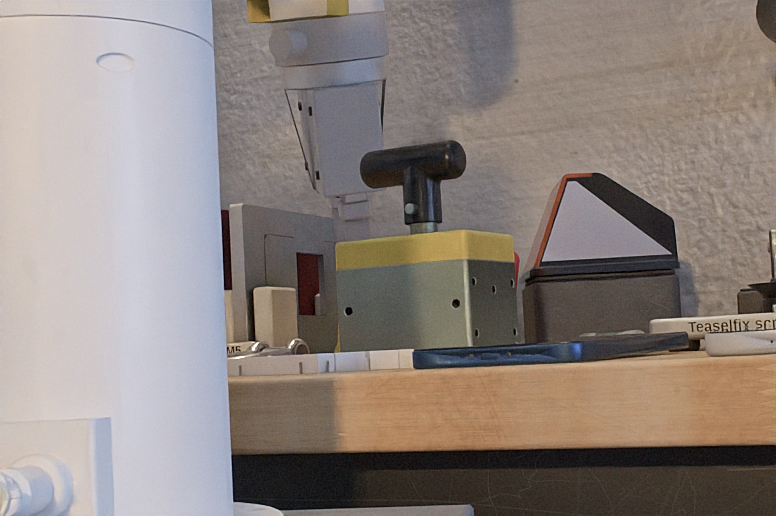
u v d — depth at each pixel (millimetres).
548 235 899
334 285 1052
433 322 721
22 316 357
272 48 830
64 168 361
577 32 1083
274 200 1193
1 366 356
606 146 1069
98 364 360
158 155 375
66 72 363
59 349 357
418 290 727
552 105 1089
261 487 580
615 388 489
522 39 1103
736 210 1025
